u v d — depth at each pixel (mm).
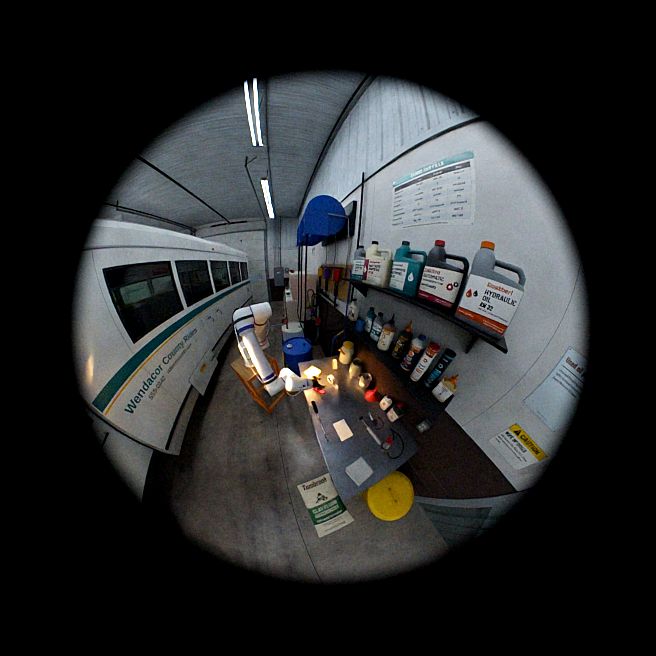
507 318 146
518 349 153
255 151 759
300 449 1067
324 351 2763
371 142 374
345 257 1319
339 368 1309
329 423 767
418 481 438
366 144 415
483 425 224
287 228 4716
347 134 490
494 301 175
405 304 698
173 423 489
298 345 1806
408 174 348
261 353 735
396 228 606
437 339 515
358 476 426
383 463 485
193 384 995
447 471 286
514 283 112
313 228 969
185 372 918
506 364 193
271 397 1691
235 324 679
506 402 161
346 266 1262
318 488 649
